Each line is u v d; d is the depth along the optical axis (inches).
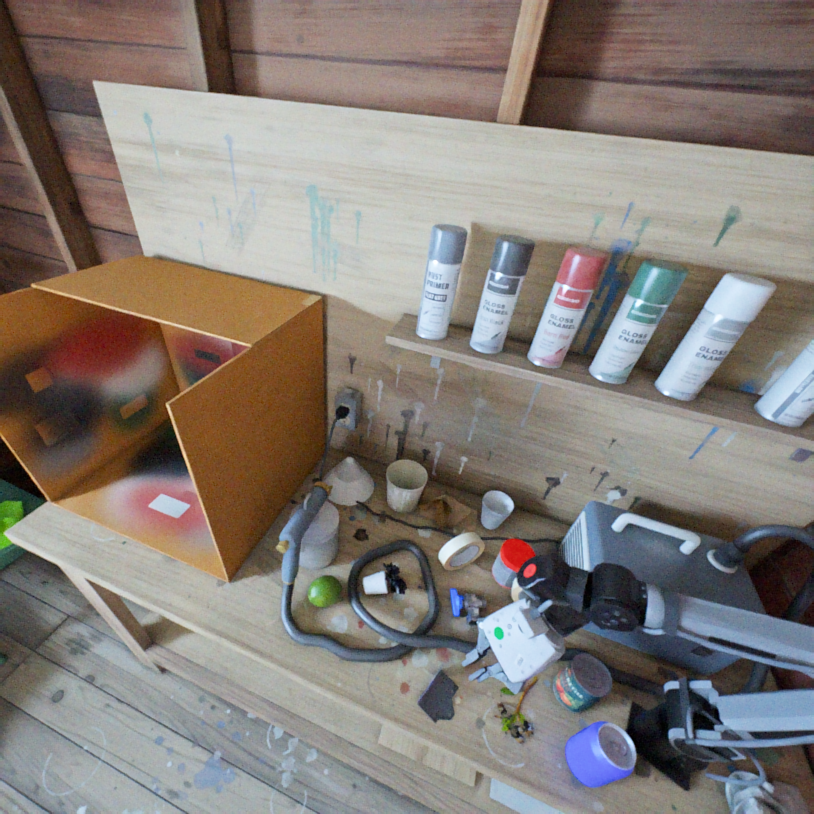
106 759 48.71
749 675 30.57
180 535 35.68
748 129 22.99
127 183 35.69
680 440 31.27
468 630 31.40
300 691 49.10
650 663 30.63
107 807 45.45
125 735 50.69
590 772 23.12
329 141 27.72
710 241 23.50
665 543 30.17
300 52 28.53
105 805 45.56
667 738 24.12
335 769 49.86
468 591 34.06
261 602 31.71
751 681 29.06
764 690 29.80
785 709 19.57
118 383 40.40
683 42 21.93
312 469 43.95
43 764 47.84
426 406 38.35
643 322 23.83
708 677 30.18
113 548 34.31
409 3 24.97
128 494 38.81
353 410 39.56
